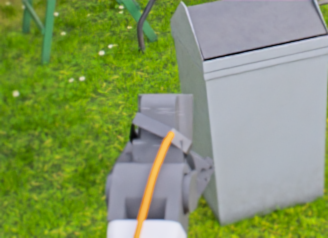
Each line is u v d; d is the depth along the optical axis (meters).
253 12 2.544
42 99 3.429
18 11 4.205
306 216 2.691
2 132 3.226
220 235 2.633
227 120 2.529
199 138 2.683
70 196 2.849
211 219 2.703
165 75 3.550
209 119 2.510
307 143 2.658
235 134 2.558
